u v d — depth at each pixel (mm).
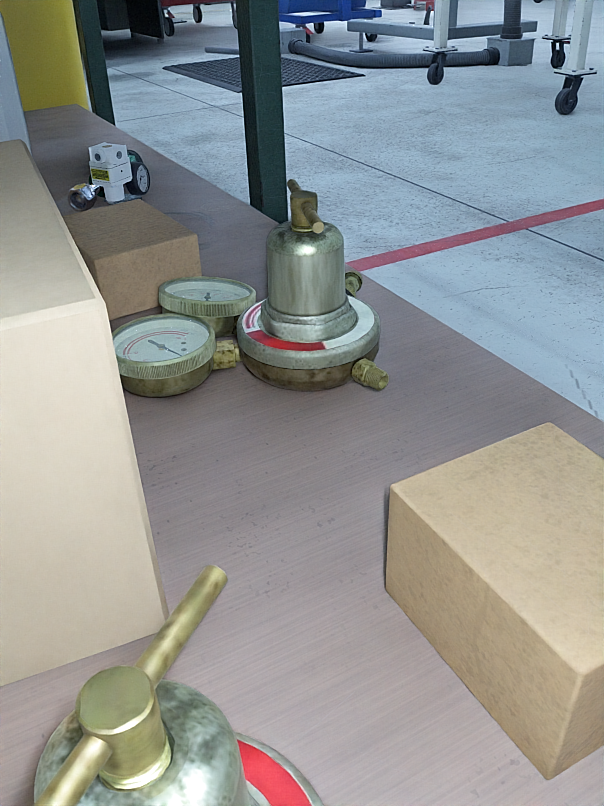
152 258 642
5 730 310
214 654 342
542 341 1037
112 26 4790
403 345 588
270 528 414
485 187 1662
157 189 985
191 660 339
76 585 315
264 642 347
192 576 385
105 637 338
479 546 296
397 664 333
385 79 2957
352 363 511
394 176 1758
